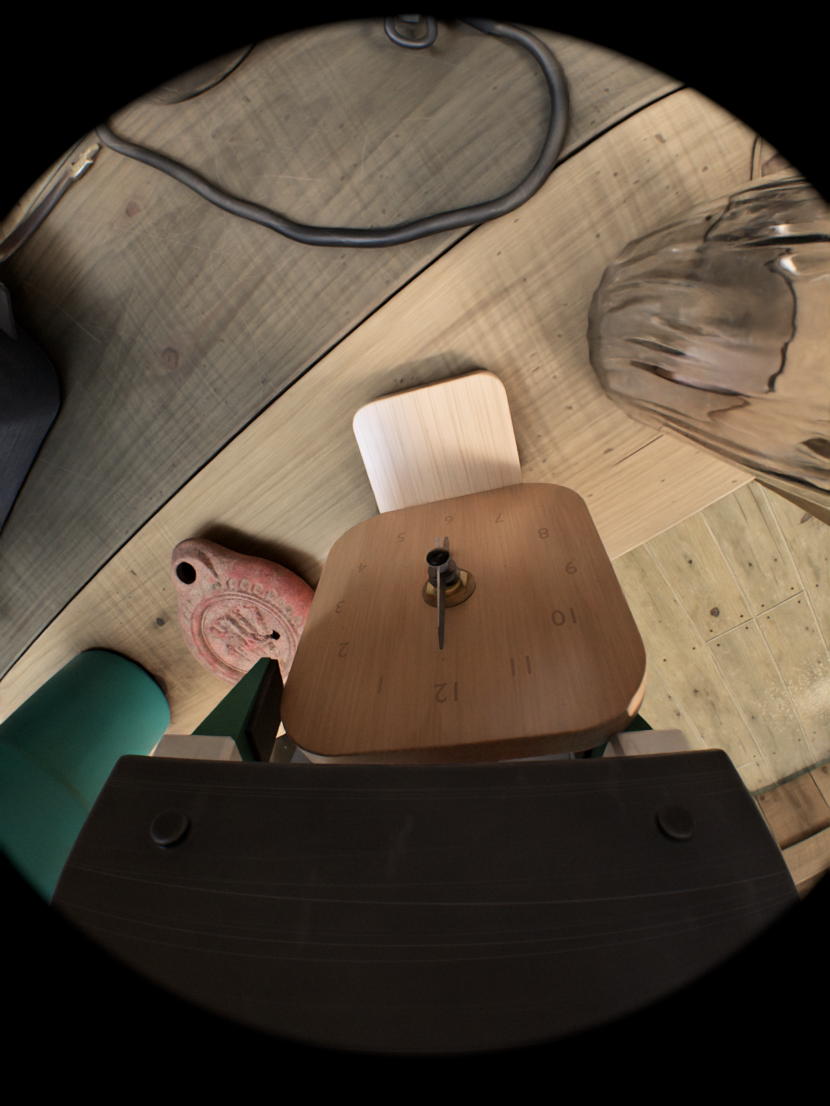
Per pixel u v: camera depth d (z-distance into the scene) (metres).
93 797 0.216
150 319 0.189
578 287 0.166
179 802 0.070
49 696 0.232
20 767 0.188
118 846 0.063
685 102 0.132
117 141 0.152
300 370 0.192
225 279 0.179
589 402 0.184
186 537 0.234
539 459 0.196
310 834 0.067
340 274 0.174
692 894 0.057
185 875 0.060
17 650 0.292
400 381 0.189
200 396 0.201
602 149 0.145
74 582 0.257
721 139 0.136
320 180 0.160
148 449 0.215
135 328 0.191
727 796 0.070
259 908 0.057
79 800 0.203
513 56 0.134
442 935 0.055
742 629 1.084
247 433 0.206
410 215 0.163
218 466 0.215
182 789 0.072
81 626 0.272
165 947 0.051
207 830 0.066
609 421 0.186
